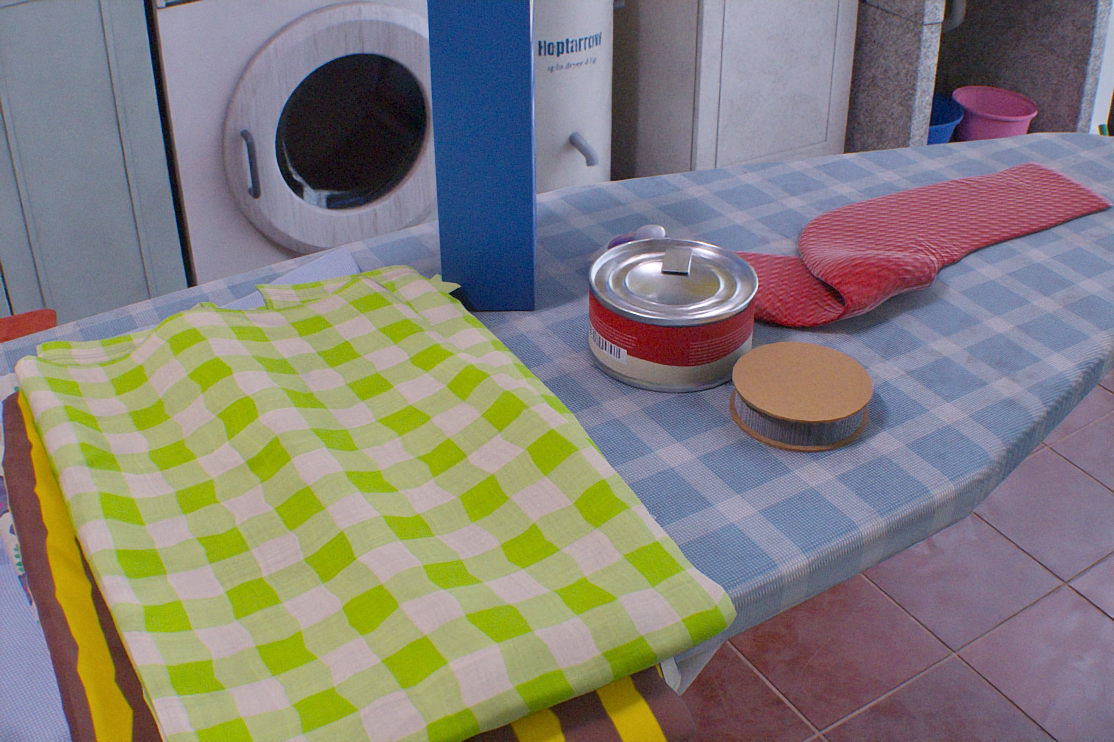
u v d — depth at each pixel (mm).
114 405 532
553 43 2327
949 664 1584
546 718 400
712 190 786
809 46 2606
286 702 381
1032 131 3218
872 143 2831
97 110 1720
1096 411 2092
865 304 629
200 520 465
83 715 367
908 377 597
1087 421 2066
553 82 2372
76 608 416
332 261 701
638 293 592
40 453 498
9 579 469
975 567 1750
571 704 405
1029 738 1464
